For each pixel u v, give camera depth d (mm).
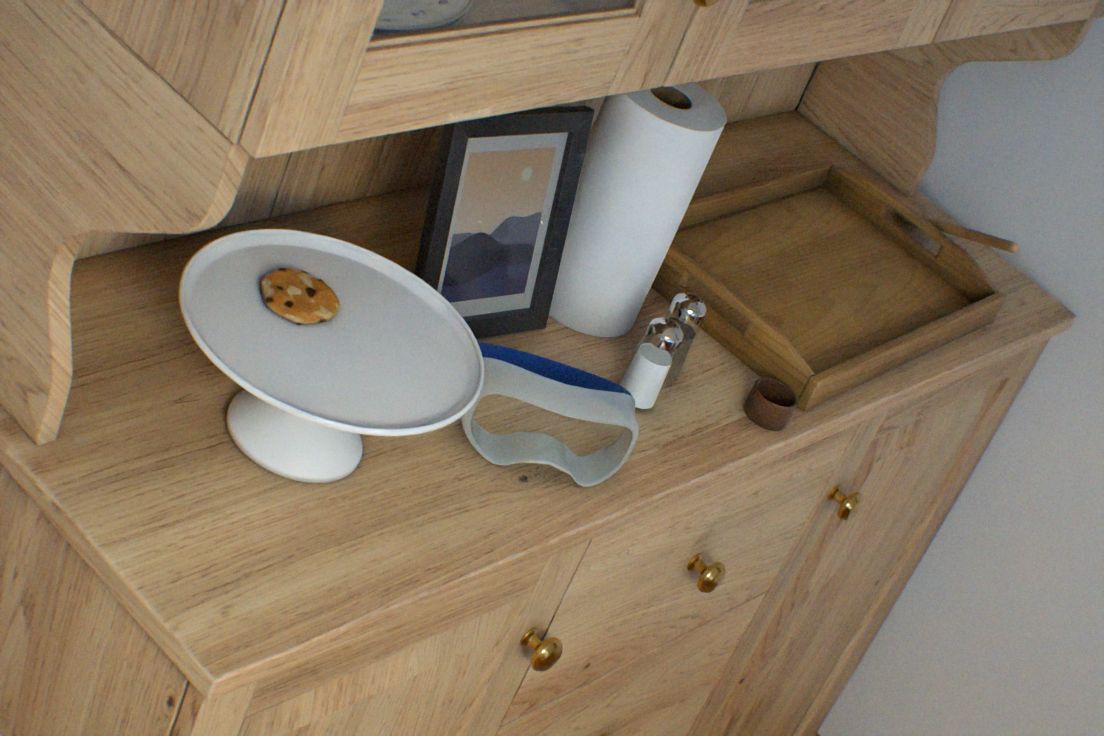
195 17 1309
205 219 1341
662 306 2040
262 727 1537
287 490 1595
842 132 2517
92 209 1418
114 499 1509
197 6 1305
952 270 2301
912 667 2719
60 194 1440
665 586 1965
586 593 1829
